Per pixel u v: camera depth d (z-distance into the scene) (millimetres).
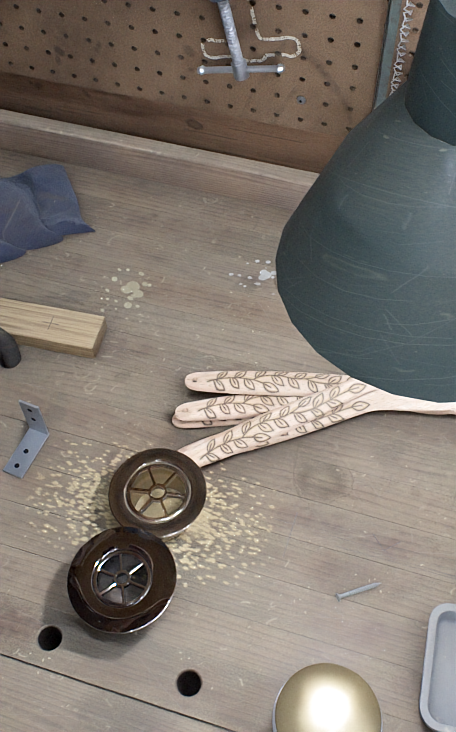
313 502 793
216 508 793
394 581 751
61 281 943
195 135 1029
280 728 615
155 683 709
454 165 319
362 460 816
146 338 899
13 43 969
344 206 354
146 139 997
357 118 907
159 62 928
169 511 791
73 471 817
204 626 734
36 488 808
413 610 737
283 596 746
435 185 324
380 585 749
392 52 760
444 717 687
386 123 338
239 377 816
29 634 734
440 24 292
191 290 932
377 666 712
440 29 293
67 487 808
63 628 736
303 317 385
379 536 774
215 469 814
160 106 1010
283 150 1006
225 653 721
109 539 728
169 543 775
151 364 881
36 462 823
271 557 766
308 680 630
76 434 838
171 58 919
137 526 739
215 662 717
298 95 907
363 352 367
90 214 996
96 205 1003
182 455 775
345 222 353
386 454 818
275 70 843
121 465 771
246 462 817
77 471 816
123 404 856
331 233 362
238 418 820
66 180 1008
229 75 913
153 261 955
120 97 1018
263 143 1007
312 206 380
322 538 774
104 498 801
